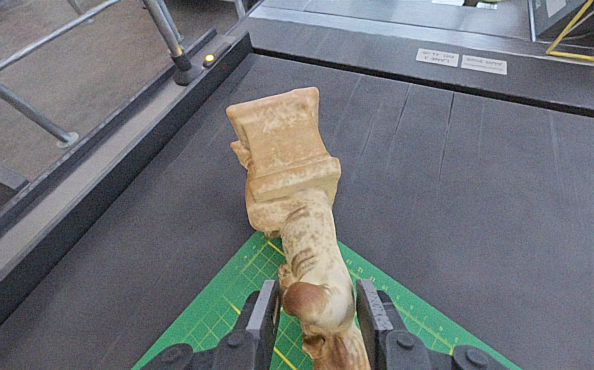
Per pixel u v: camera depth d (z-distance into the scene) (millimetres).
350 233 191
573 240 177
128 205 218
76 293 180
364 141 240
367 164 225
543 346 146
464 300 161
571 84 264
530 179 205
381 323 85
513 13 349
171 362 70
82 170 230
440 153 226
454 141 232
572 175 205
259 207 137
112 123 256
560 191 198
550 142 224
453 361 69
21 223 203
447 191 205
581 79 267
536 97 257
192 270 184
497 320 154
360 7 389
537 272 167
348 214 199
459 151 226
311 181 131
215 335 157
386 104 266
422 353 71
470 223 189
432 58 304
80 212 199
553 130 231
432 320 154
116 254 194
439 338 149
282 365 147
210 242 195
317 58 323
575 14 284
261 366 86
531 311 155
